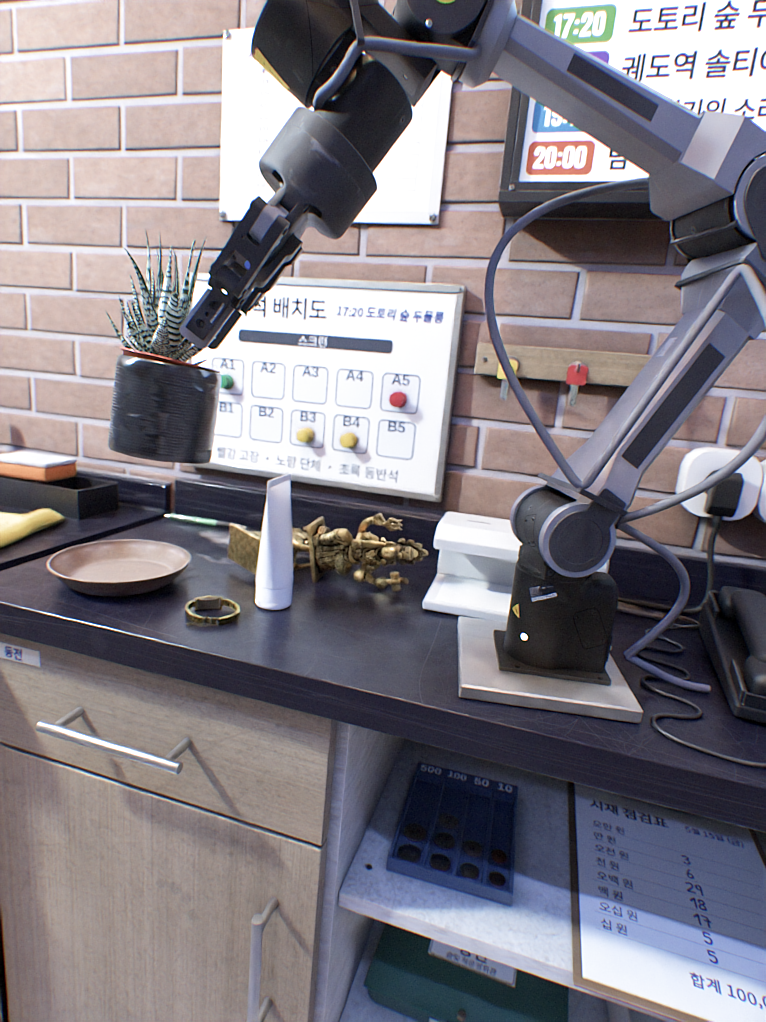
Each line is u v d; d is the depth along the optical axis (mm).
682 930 575
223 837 579
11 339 1002
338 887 587
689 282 491
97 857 638
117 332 428
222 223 850
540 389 769
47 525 809
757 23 581
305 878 559
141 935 643
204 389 420
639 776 423
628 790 427
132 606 593
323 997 609
